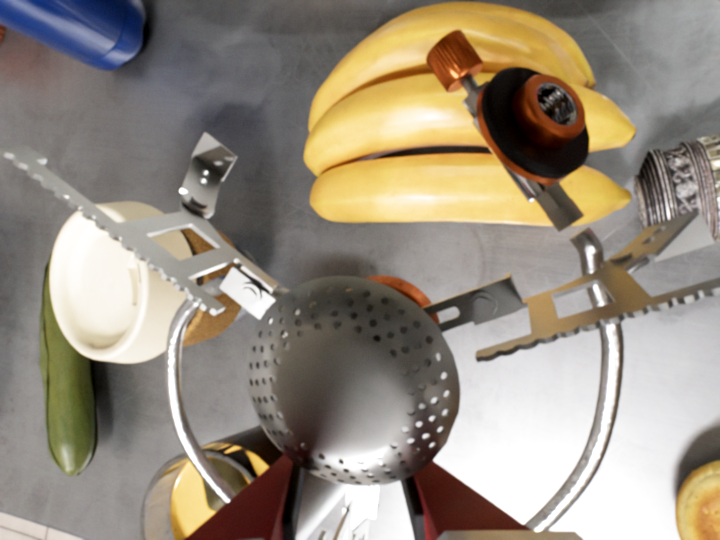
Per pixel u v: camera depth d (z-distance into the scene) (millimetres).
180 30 458
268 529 103
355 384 112
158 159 468
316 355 113
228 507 114
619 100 347
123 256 333
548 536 92
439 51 141
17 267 523
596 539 354
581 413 355
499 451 372
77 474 463
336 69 347
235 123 442
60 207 505
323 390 115
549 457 362
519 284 367
